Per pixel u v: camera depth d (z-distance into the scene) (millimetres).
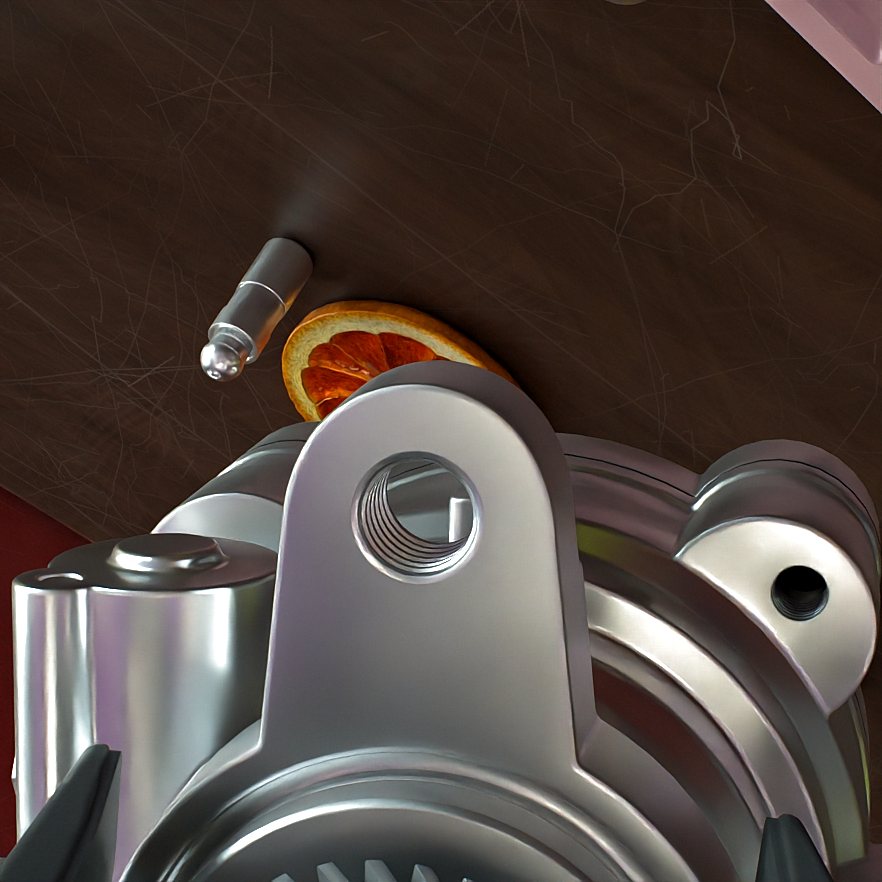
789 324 517
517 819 220
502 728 223
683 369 539
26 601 241
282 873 222
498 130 511
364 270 557
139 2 527
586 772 223
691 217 506
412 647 223
